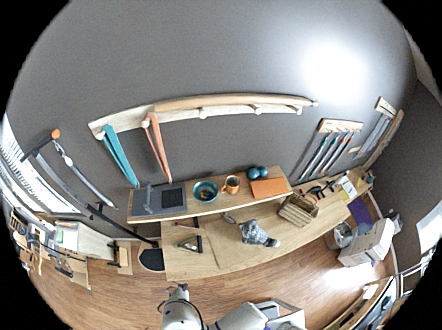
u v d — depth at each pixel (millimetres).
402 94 496
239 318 214
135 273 1178
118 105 342
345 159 1141
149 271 1243
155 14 175
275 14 225
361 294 722
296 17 226
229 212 996
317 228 896
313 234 867
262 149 691
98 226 1003
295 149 762
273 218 969
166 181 701
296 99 445
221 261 758
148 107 373
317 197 1086
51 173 289
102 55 200
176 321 163
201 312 969
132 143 470
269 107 485
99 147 423
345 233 1469
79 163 430
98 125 344
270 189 699
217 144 595
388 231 706
